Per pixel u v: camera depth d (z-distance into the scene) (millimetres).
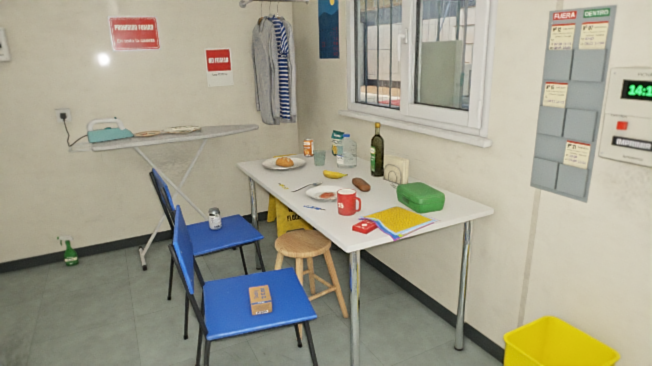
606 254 1409
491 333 1951
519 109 1628
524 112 1610
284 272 1873
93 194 3013
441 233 2159
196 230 2354
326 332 2174
